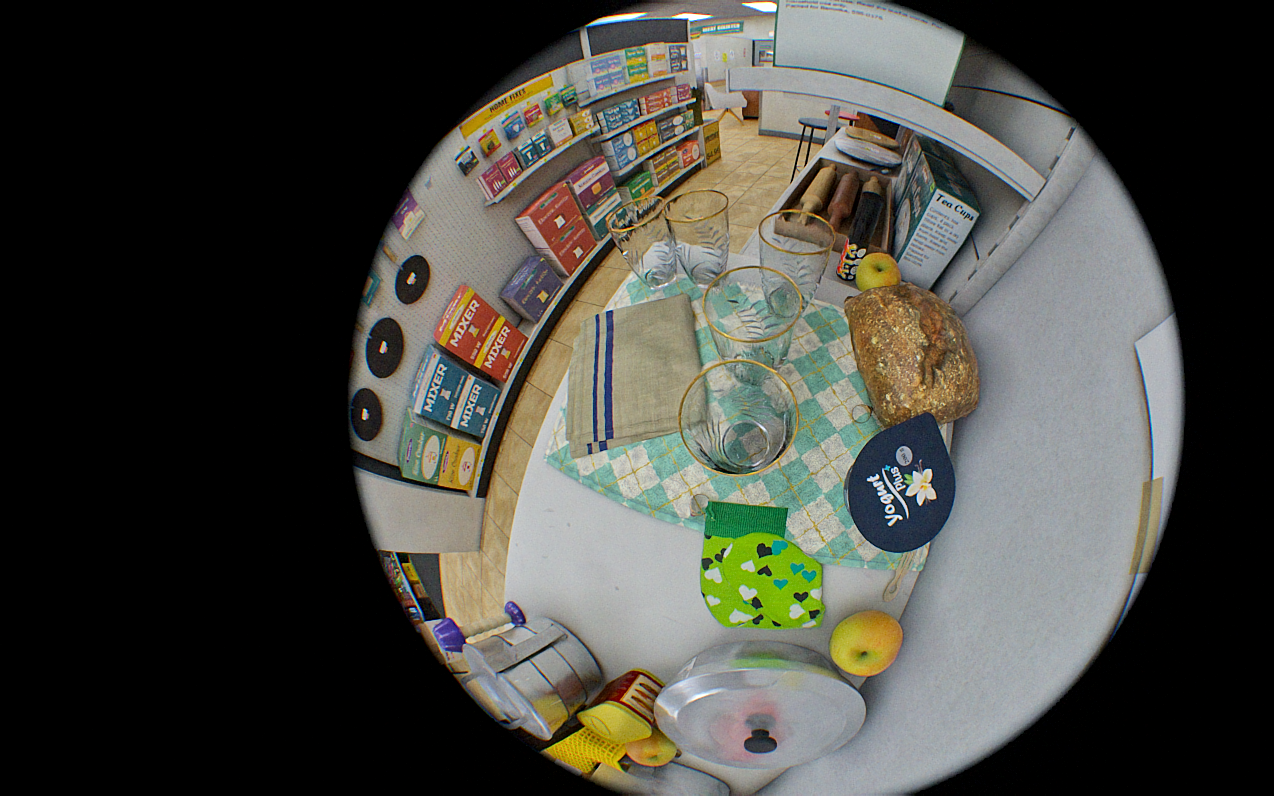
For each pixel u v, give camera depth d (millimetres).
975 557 156
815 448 256
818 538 229
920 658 136
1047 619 52
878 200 241
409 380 392
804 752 89
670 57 580
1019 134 85
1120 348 53
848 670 141
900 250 348
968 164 244
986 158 107
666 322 290
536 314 1088
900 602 208
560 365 1205
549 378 1179
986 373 232
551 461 238
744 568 217
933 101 105
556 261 1090
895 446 197
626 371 270
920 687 107
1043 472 119
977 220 241
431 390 494
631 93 751
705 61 1838
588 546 216
